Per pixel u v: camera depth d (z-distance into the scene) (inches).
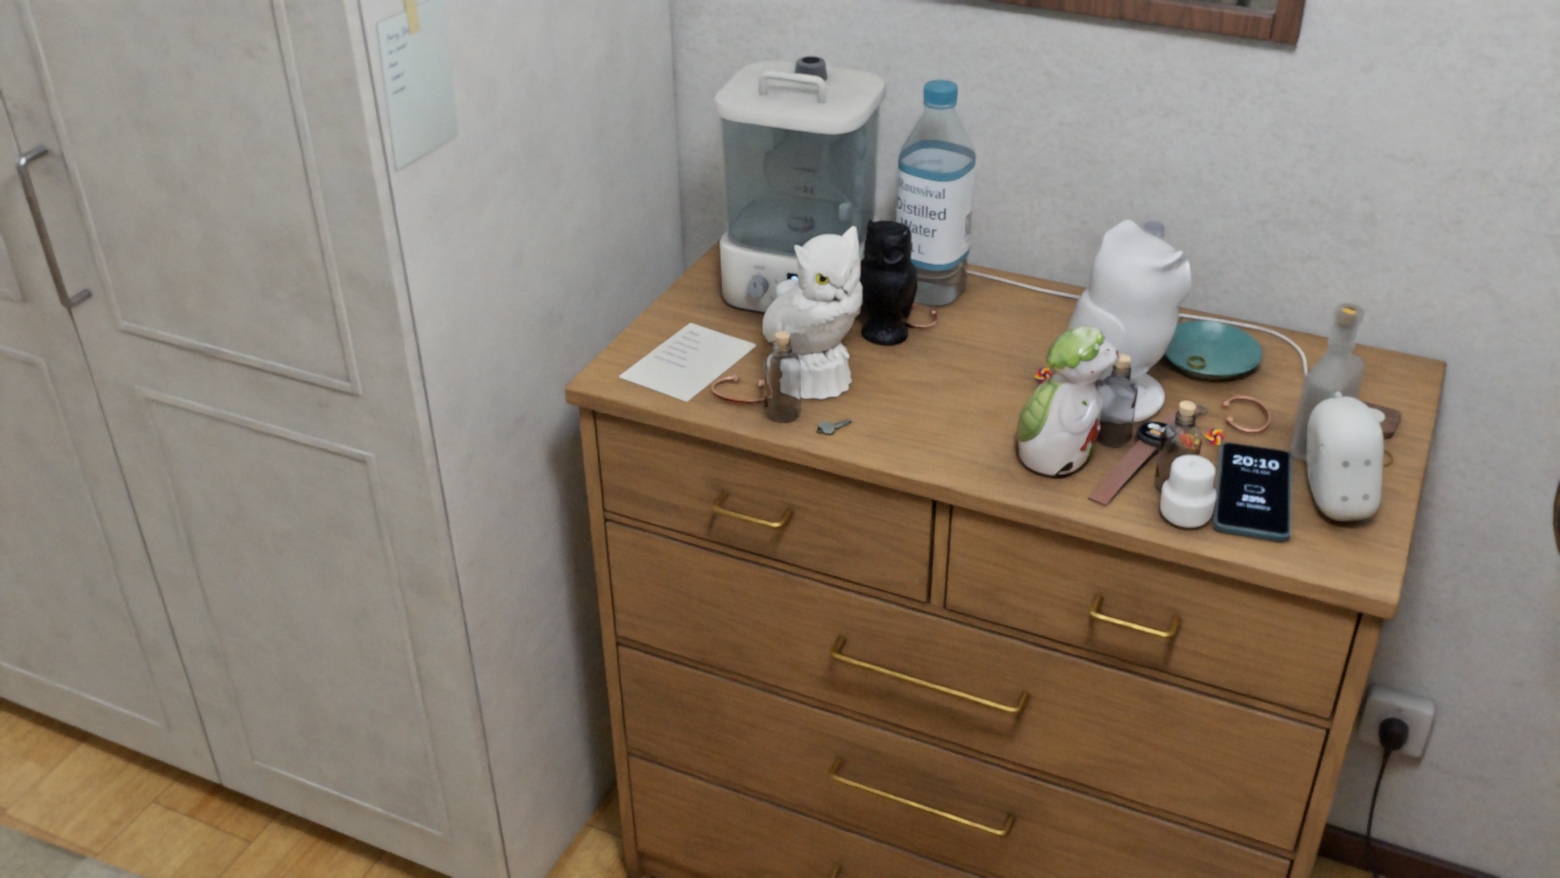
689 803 81.25
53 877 87.83
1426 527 75.03
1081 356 58.88
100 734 93.33
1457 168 65.33
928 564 65.14
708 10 76.58
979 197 75.75
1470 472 72.51
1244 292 72.49
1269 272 71.42
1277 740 62.16
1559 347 67.57
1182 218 71.82
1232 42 66.50
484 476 71.29
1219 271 72.45
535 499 76.24
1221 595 59.50
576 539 81.33
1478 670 78.11
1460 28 62.34
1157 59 68.30
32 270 71.27
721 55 77.64
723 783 79.36
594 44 71.19
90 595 84.93
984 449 63.81
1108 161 71.86
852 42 74.17
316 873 88.18
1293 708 60.97
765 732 75.50
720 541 69.66
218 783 90.32
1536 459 70.78
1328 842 87.75
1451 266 67.67
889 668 69.42
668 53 77.97
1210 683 62.05
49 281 71.17
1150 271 61.25
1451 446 72.21
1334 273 70.12
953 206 70.32
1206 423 65.25
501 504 73.31
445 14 60.40
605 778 92.20
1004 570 63.47
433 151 61.79
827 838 77.89
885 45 73.52
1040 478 62.14
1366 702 80.80
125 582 82.62
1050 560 62.16
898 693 70.04
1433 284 68.45
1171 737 64.48
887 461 63.17
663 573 72.45
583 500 81.01
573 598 82.64
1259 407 66.22
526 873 85.33
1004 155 73.96
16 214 69.53
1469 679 78.62
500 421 71.44
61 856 89.06
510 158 67.01
